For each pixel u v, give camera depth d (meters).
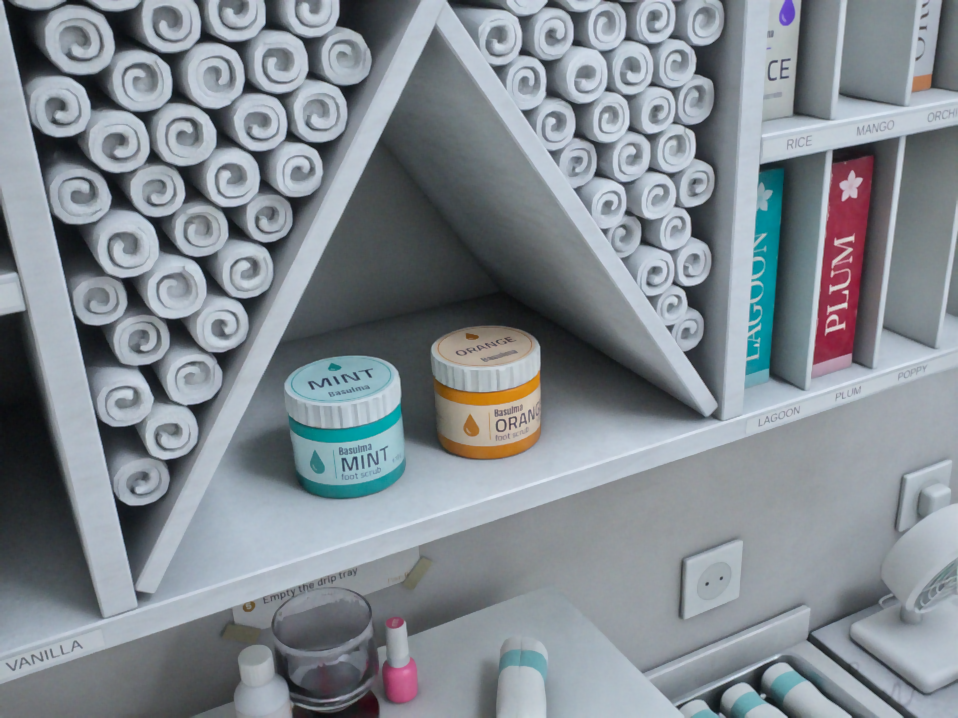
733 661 1.294
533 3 0.550
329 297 0.870
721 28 0.610
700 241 0.664
